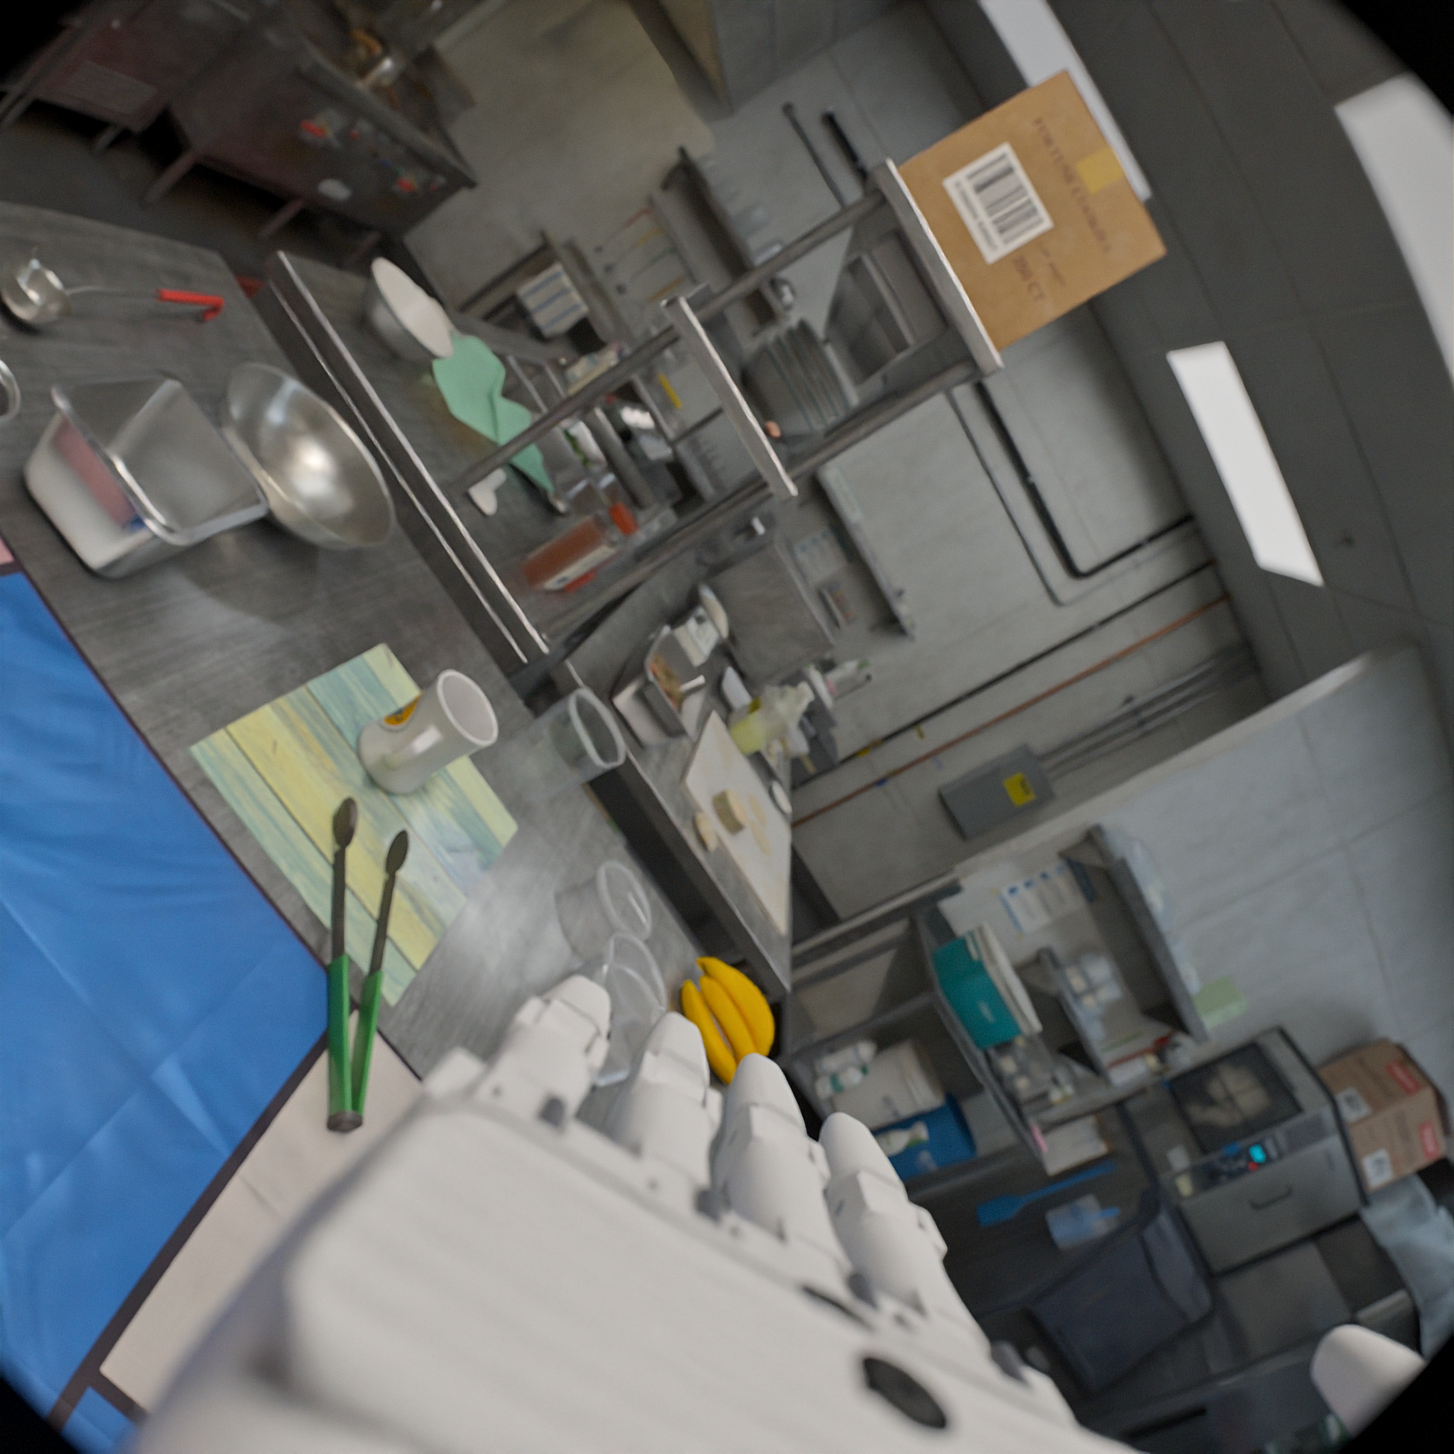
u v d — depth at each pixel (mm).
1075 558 4693
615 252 4397
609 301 4469
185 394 716
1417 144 1659
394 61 2795
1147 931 3125
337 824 763
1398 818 3166
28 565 594
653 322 4499
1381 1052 3317
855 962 3522
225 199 3066
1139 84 2679
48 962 474
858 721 5133
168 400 714
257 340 1076
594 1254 51
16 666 547
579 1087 110
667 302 1213
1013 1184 3646
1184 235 3025
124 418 698
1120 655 4779
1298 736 3105
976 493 4633
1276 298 2697
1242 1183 3229
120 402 668
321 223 3844
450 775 991
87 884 524
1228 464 3761
